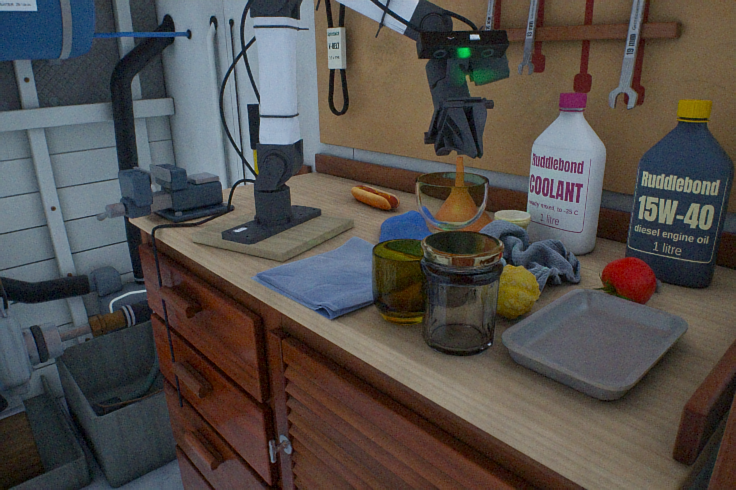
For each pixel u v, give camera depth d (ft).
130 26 6.364
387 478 2.053
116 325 5.935
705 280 2.226
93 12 5.192
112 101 6.206
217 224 3.100
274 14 2.566
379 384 2.038
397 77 3.785
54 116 5.967
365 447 2.112
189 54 6.247
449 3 3.301
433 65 2.608
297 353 2.332
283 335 2.453
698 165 2.106
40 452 5.353
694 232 2.179
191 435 3.627
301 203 3.734
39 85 5.977
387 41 3.772
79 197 6.561
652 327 1.888
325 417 2.297
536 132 3.072
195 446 3.535
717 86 2.327
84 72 6.270
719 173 2.074
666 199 2.213
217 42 5.681
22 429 4.784
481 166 3.425
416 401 1.892
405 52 3.672
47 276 6.411
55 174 6.327
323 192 4.033
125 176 3.216
